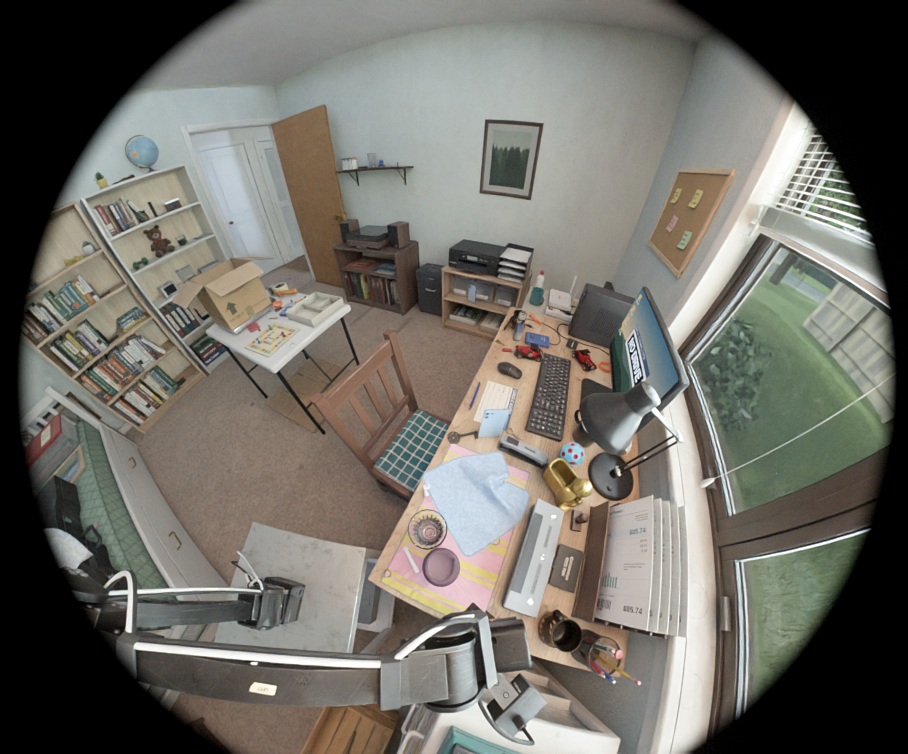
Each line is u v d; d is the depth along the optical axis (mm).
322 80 1314
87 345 872
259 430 1533
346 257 2418
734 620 248
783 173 290
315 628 419
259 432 1523
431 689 139
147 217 1059
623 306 952
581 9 576
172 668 80
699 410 615
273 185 2878
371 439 941
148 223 1012
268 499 1221
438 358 2106
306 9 559
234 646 109
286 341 1102
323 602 464
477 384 942
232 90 1131
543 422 807
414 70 1159
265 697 99
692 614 299
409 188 1900
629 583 369
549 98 1076
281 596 403
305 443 1501
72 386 889
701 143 622
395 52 1078
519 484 682
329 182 1923
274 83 1359
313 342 2216
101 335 965
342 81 1303
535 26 772
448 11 729
